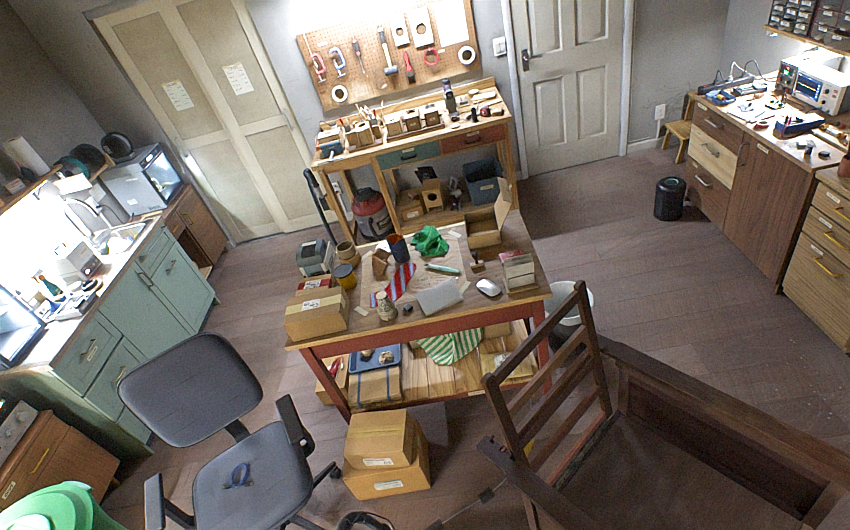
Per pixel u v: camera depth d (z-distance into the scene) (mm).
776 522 1416
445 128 3041
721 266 2661
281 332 3198
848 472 1166
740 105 2454
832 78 2166
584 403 1655
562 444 2098
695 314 2454
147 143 3619
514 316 1819
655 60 3358
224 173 3879
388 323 1779
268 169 3831
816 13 2156
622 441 1721
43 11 3011
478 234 2071
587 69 3392
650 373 1513
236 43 3202
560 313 1424
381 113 3275
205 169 3849
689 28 3226
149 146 3554
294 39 3176
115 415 2431
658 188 2978
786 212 2176
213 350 1773
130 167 3316
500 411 1337
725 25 3223
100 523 1654
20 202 2749
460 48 3230
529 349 1364
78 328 2305
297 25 3121
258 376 2925
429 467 2169
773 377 2090
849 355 2066
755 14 2914
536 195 3705
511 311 1800
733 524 1439
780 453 1302
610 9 3132
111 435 2507
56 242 2923
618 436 1739
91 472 2332
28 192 2590
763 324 2307
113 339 2527
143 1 3003
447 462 2170
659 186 2972
